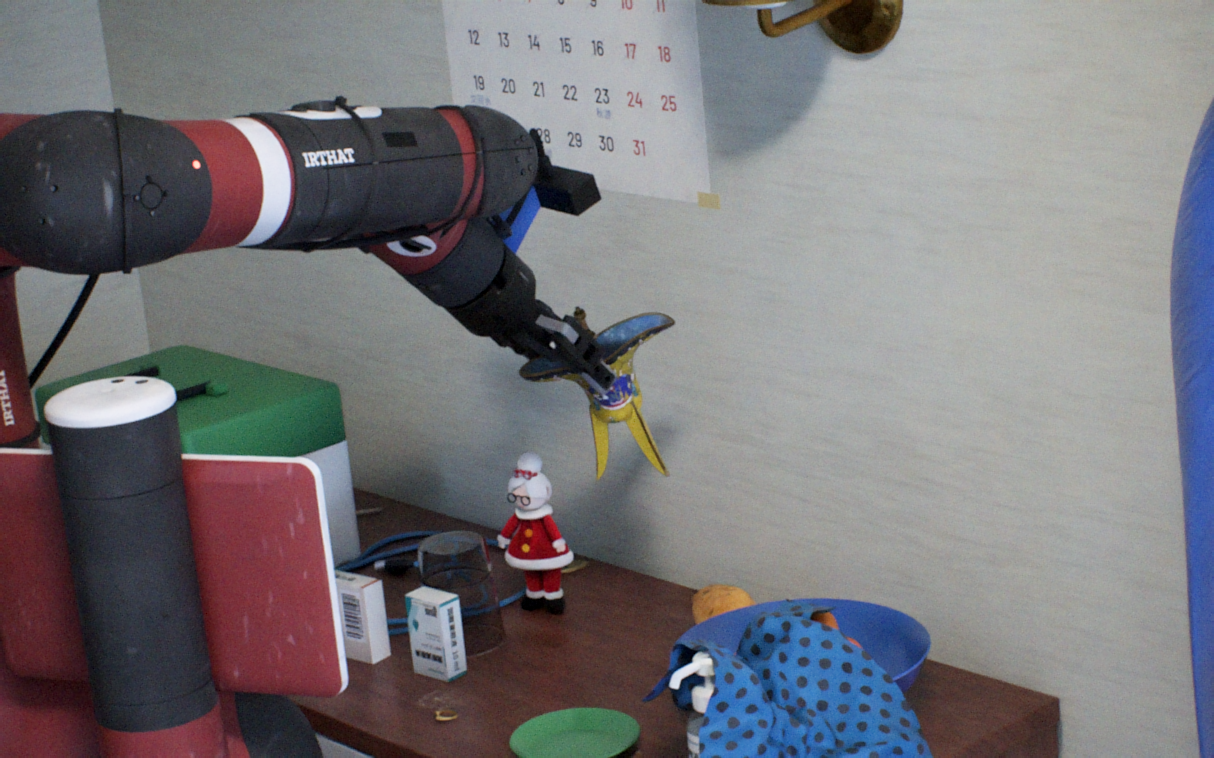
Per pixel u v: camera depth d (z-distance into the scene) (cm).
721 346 241.5
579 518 264.1
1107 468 211.1
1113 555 213.1
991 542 222.8
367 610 237.8
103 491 162.8
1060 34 203.0
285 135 178.0
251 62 285.8
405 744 221.6
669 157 239.8
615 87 242.7
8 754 179.5
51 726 178.5
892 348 225.3
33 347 307.2
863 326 227.2
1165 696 212.9
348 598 238.8
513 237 219.2
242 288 299.2
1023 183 209.7
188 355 276.3
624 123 243.1
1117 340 206.8
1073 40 202.2
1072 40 202.3
